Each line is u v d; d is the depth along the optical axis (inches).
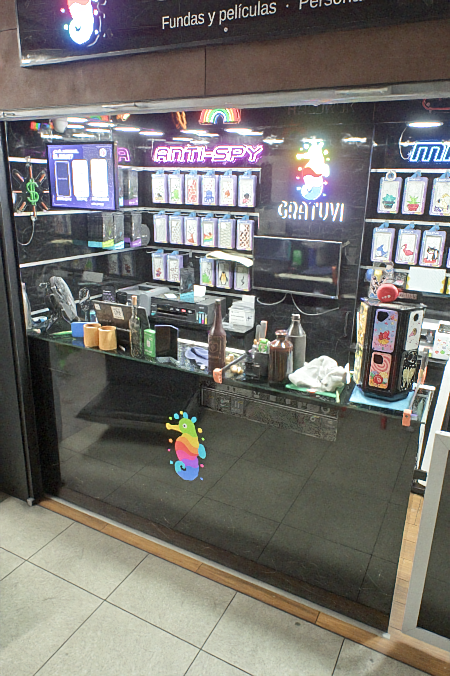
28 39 75.99
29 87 79.98
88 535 101.17
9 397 104.07
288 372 79.44
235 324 131.45
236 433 84.35
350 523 78.35
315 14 56.17
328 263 111.80
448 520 70.41
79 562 93.91
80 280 126.19
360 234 110.16
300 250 113.89
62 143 94.66
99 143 90.61
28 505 110.00
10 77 81.31
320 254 111.96
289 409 78.68
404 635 80.24
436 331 107.22
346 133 106.08
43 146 109.25
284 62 60.37
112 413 97.40
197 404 86.73
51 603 84.61
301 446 78.94
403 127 107.98
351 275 113.47
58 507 109.64
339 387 78.96
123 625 80.75
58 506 109.98
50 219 114.30
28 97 80.62
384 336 70.89
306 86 59.88
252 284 122.84
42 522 104.68
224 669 73.83
